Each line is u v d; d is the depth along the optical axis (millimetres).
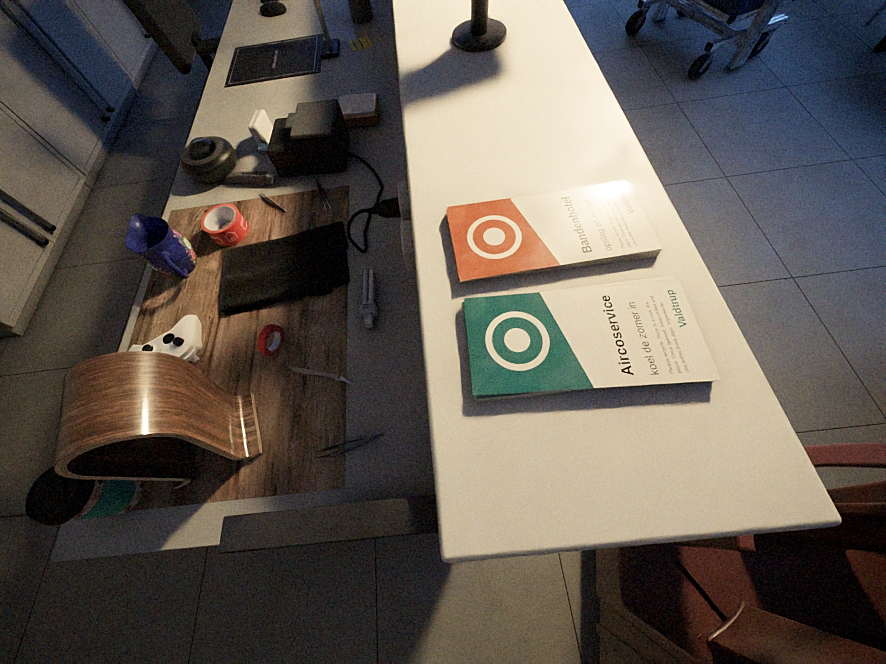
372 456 658
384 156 1020
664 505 284
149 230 842
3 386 1677
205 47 1533
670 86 2173
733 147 1907
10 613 1260
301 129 916
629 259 385
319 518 331
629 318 345
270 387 738
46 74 2023
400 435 670
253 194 1001
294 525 330
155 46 2984
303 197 976
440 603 1157
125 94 2550
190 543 623
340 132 969
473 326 357
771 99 2040
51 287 1924
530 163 466
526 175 457
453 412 332
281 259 869
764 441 297
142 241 839
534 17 621
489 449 315
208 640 1172
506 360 338
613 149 463
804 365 1378
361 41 1307
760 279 1554
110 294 1864
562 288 379
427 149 496
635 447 305
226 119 1173
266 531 330
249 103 1201
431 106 538
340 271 847
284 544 324
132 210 2136
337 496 634
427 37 625
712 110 2046
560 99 517
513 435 318
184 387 534
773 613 830
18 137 1843
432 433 327
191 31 1747
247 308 825
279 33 1393
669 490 288
